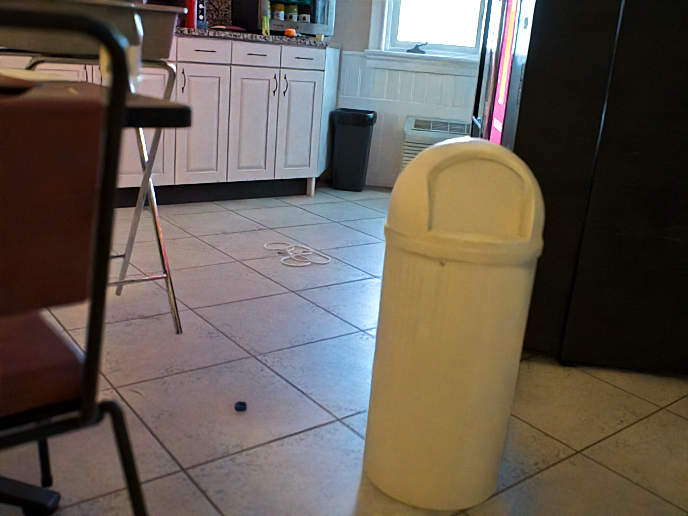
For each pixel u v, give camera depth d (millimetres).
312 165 4012
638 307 1901
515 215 1201
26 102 553
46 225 619
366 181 4630
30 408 760
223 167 3652
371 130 4359
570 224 1862
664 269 1862
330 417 1615
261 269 2663
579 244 1892
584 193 1834
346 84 4475
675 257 1849
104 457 1381
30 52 1867
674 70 1718
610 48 1724
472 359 1212
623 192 1819
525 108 1792
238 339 2007
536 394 1817
